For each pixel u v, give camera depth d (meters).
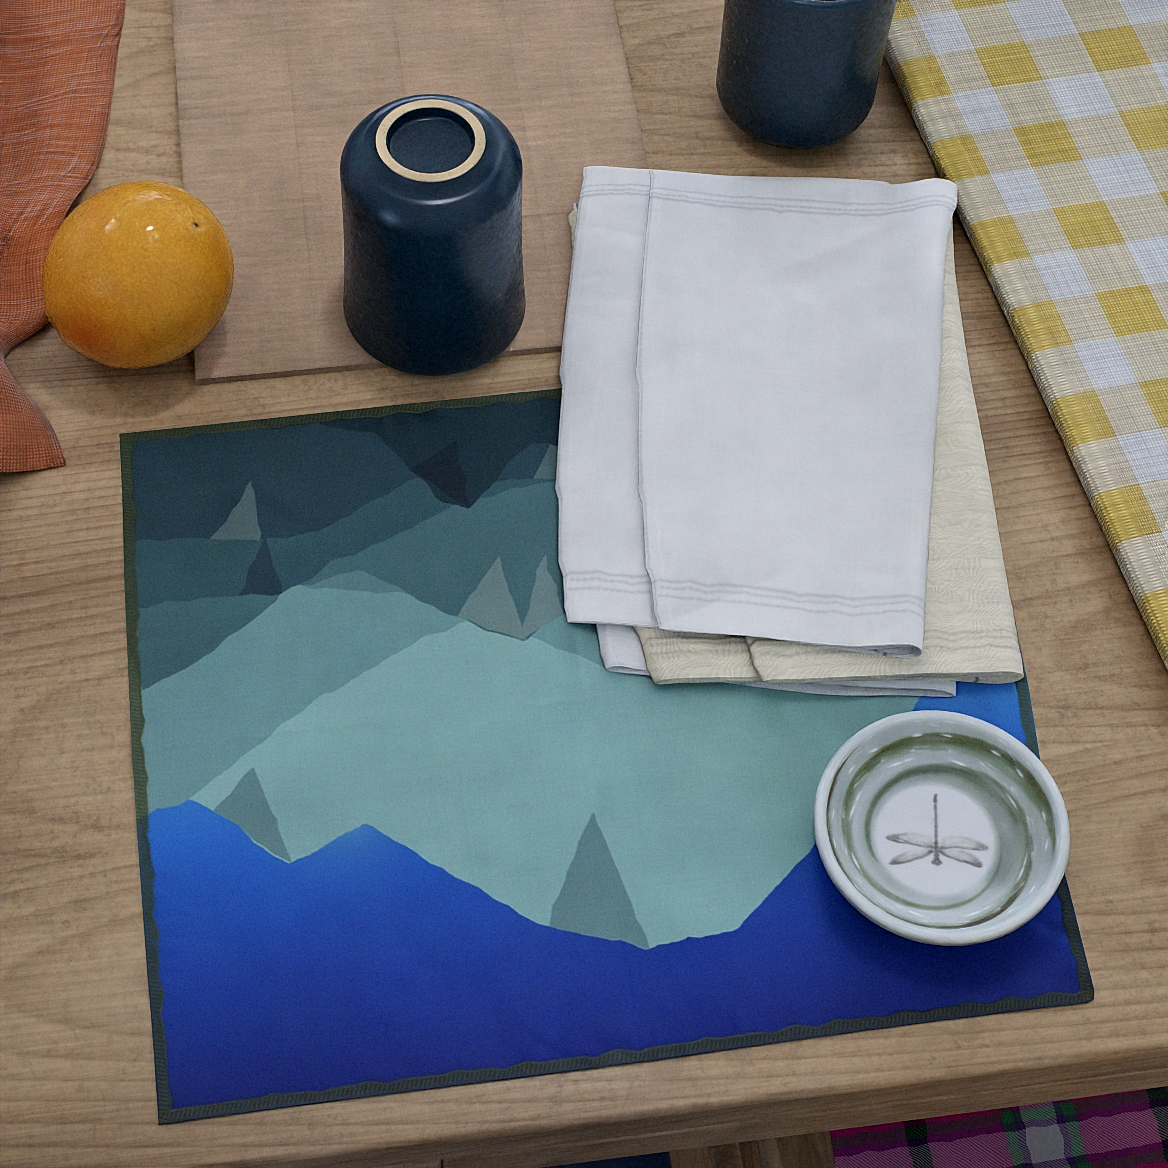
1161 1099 1.146
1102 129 1.071
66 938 0.858
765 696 0.921
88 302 0.939
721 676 0.915
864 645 0.913
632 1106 0.832
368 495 0.965
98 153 1.057
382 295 0.959
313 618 0.933
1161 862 0.890
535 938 0.864
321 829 0.884
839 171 1.068
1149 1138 1.136
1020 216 1.038
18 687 0.912
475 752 0.903
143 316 0.939
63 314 0.950
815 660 0.916
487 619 0.935
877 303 1.005
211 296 0.951
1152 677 0.933
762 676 0.912
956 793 0.892
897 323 0.996
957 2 1.105
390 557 0.949
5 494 0.960
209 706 0.910
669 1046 0.843
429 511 0.962
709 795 0.897
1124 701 0.927
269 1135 0.822
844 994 0.856
